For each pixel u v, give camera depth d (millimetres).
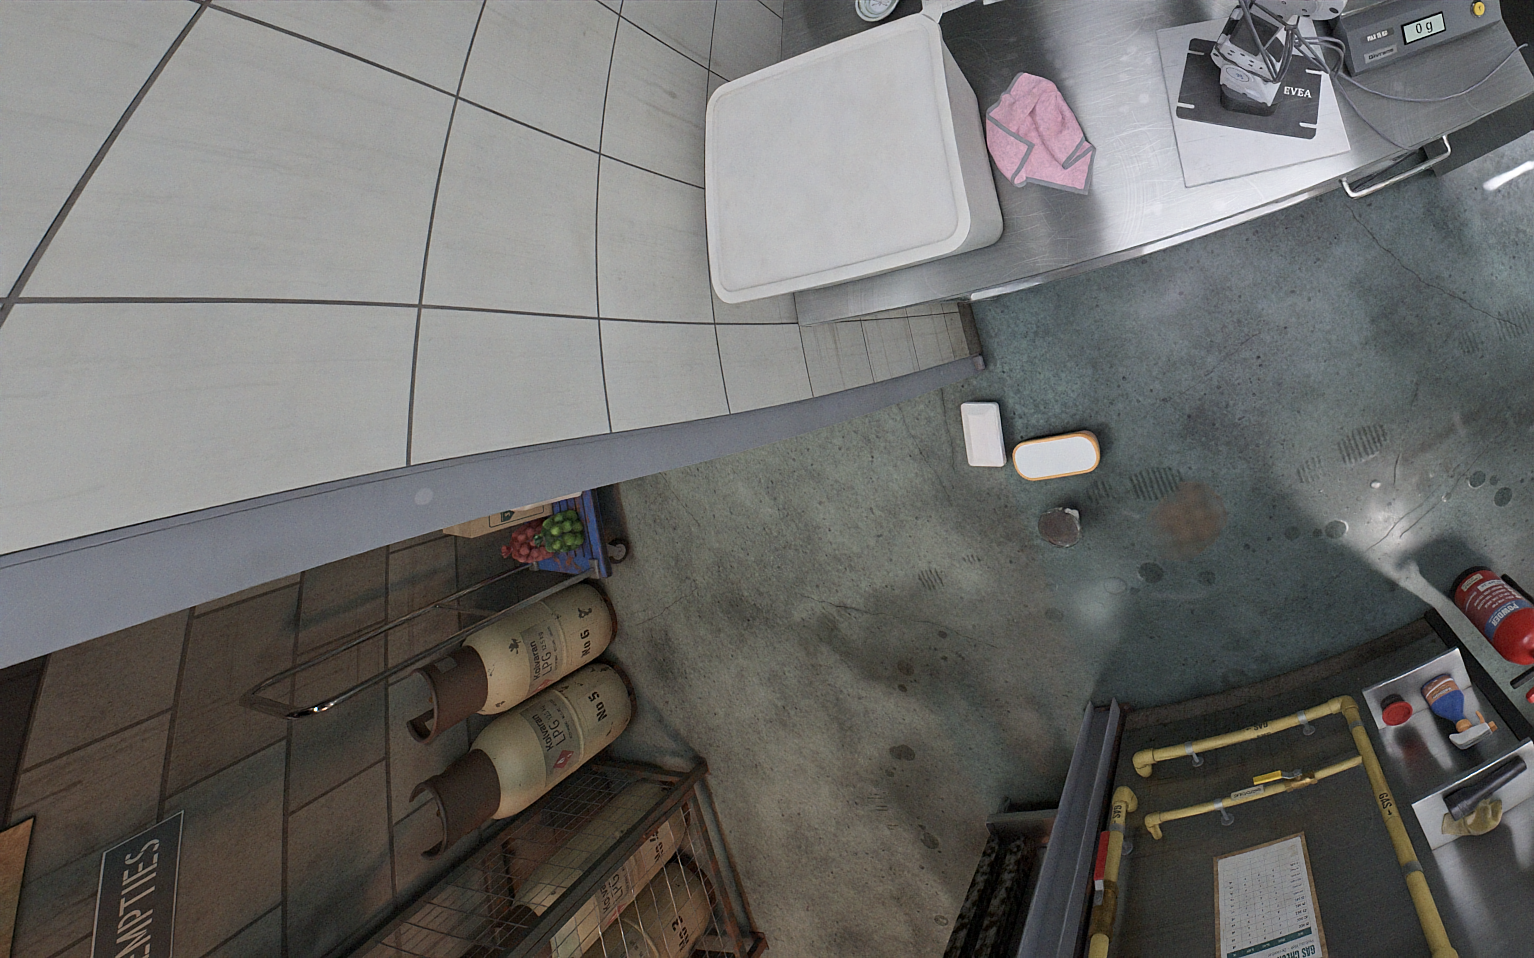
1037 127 770
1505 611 806
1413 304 1446
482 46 245
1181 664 923
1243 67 652
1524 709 766
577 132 360
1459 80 853
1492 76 858
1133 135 798
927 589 967
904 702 741
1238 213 755
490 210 220
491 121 244
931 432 1212
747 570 861
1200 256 1500
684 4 615
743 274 488
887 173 563
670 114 537
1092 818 430
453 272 165
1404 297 1455
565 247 298
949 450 1194
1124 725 775
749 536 925
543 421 193
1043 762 696
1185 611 1014
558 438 199
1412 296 1456
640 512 844
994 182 755
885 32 635
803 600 858
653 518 850
